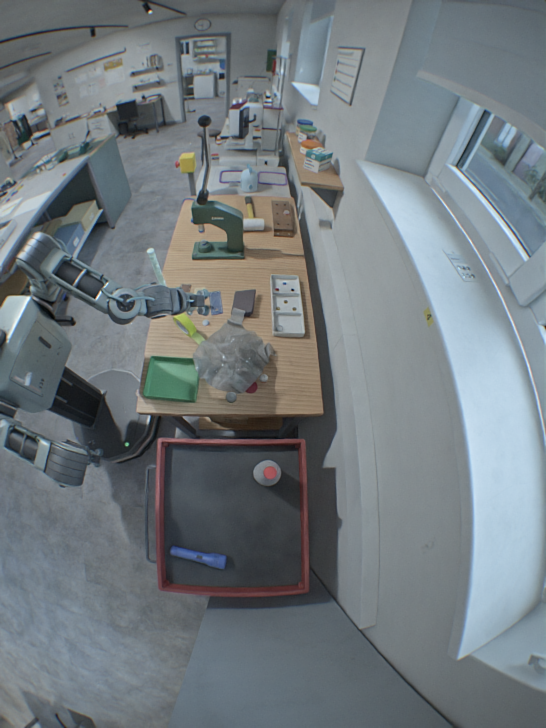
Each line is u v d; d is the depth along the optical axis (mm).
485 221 371
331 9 392
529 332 328
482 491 254
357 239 683
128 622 1090
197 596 1229
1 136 2669
